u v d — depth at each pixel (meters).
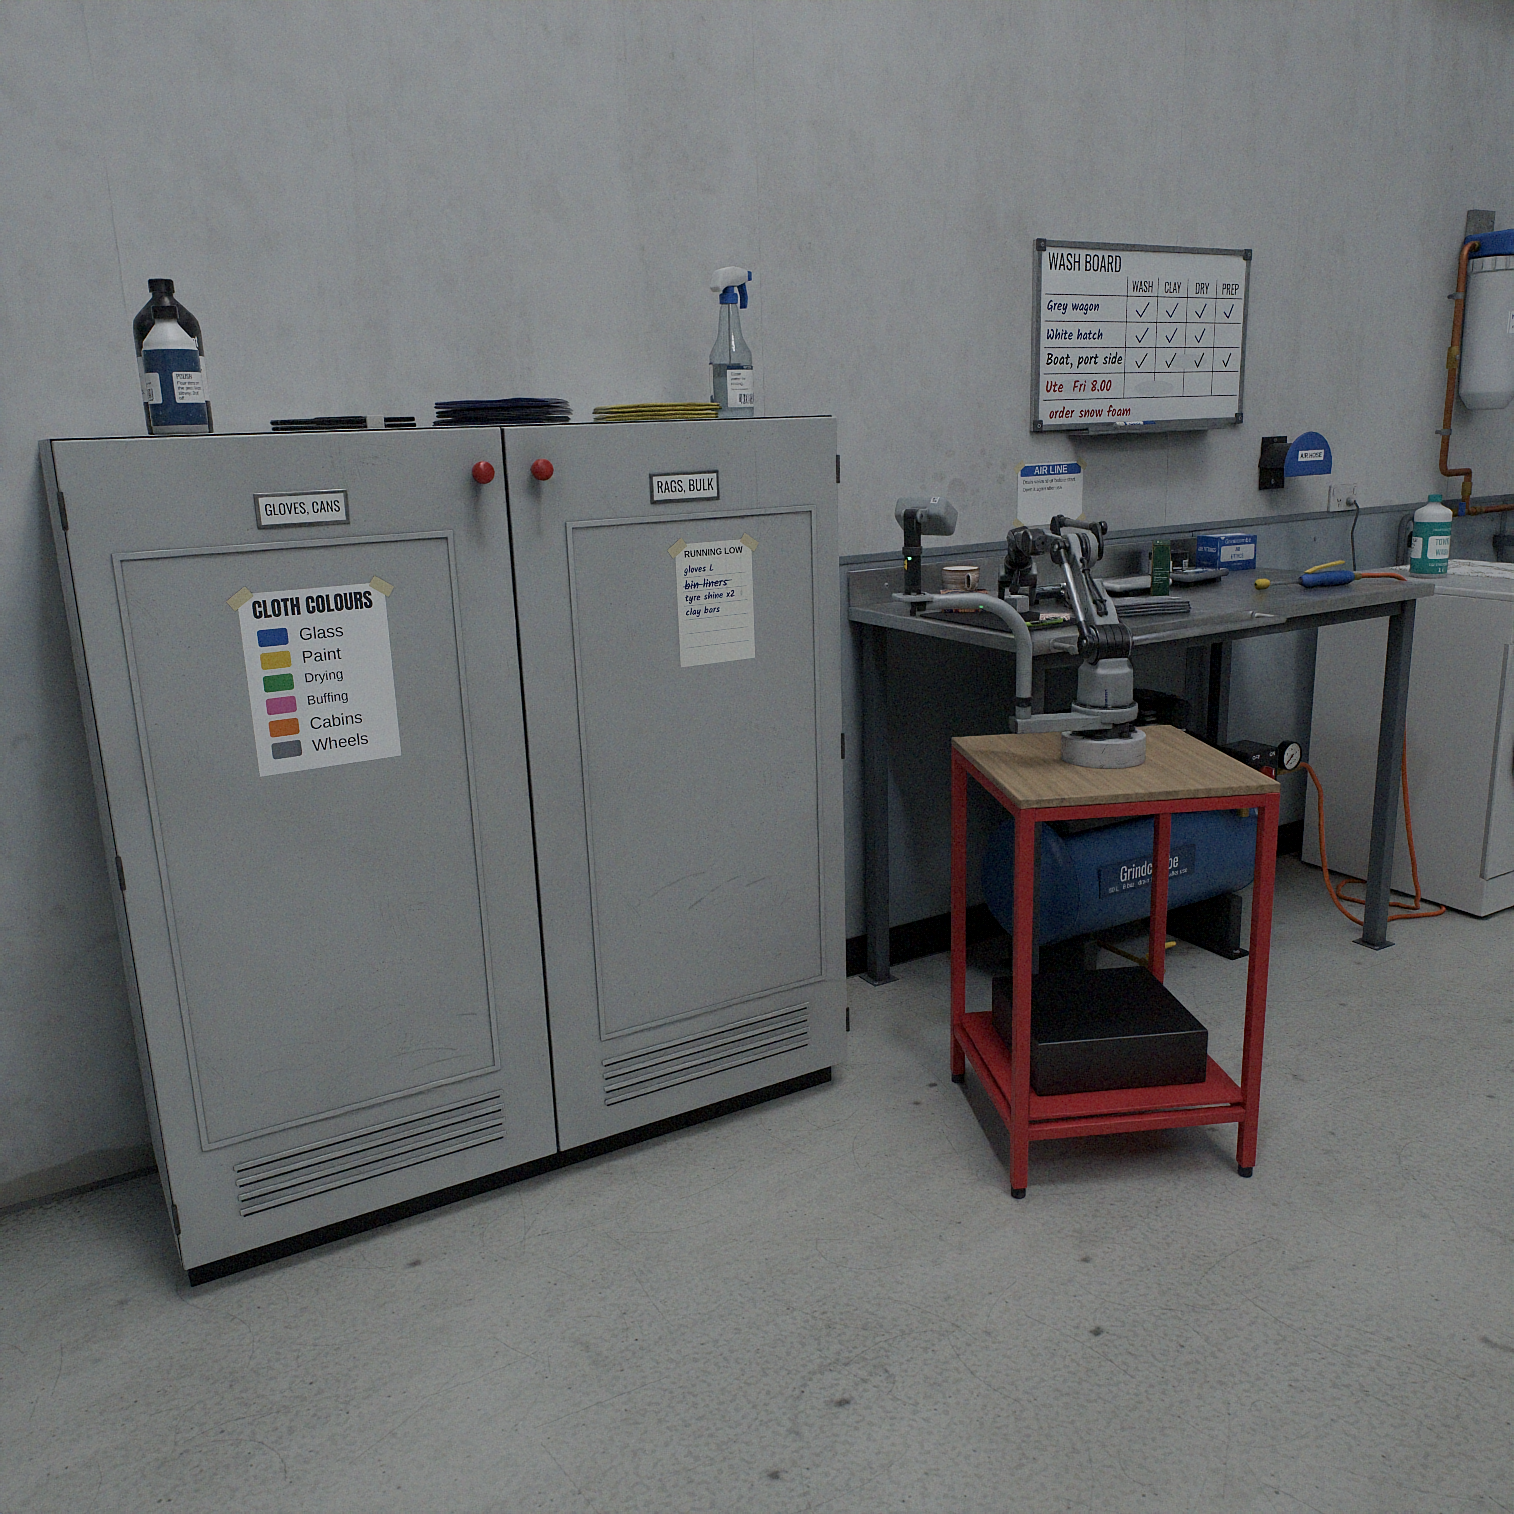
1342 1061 2.672
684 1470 1.681
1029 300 3.038
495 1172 2.312
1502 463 4.083
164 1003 1.923
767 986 2.472
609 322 2.539
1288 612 2.771
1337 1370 1.817
